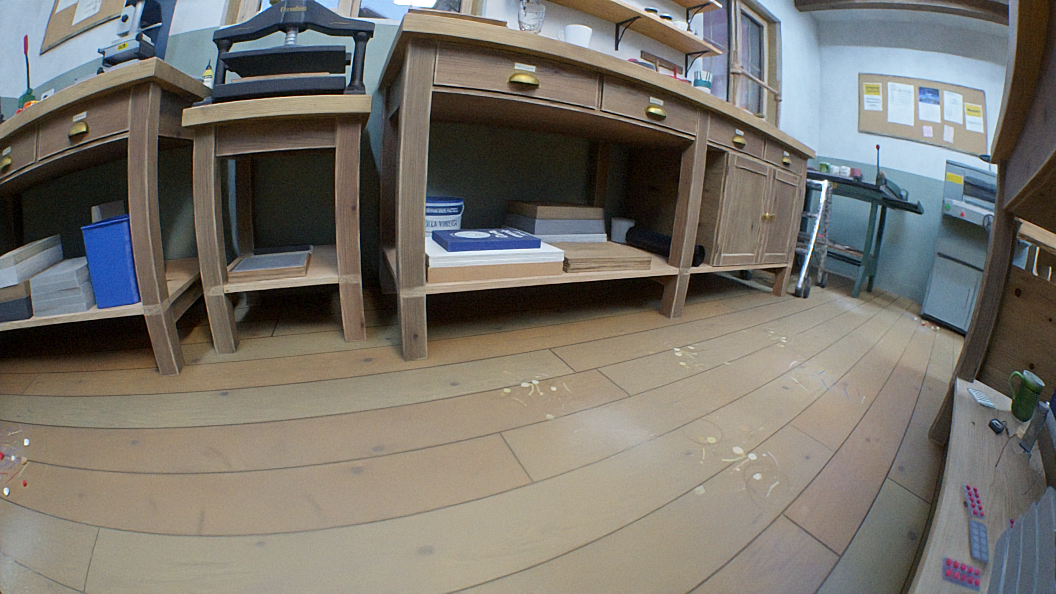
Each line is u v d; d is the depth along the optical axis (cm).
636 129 124.9
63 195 64.7
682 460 69.6
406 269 93.2
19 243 46.0
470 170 162.9
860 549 39.5
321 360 95.2
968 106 140.5
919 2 120.8
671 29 162.9
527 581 43.3
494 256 106.5
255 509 44.8
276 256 104.7
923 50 165.2
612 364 109.2
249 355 90.6
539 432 77.4
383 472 60.8
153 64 44.2
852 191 209.0
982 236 125.5
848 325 156.0
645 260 133.8
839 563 38.5
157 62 45.3
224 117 67.8
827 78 277.4
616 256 129.4
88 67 53.1
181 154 98.9
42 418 30.2
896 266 248.3
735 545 47.7
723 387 98.1
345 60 89.8
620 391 95.1
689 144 129.4
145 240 59.5
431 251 103.7
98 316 54.3
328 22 82.2
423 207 90.4
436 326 125.6
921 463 55.2
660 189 175.6
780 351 122.9
